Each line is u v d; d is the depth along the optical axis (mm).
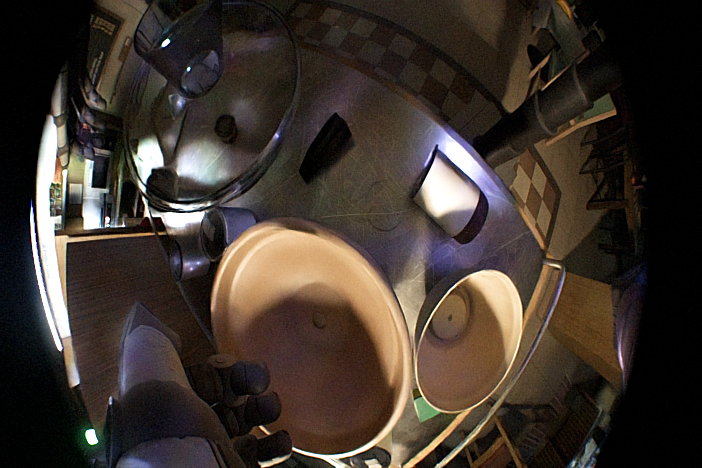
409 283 274
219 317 216
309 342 305
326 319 296
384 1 1131
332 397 252
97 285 125
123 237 249
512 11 750
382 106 270
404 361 156
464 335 244
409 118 262
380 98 270
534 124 349
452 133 249
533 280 218
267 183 319
